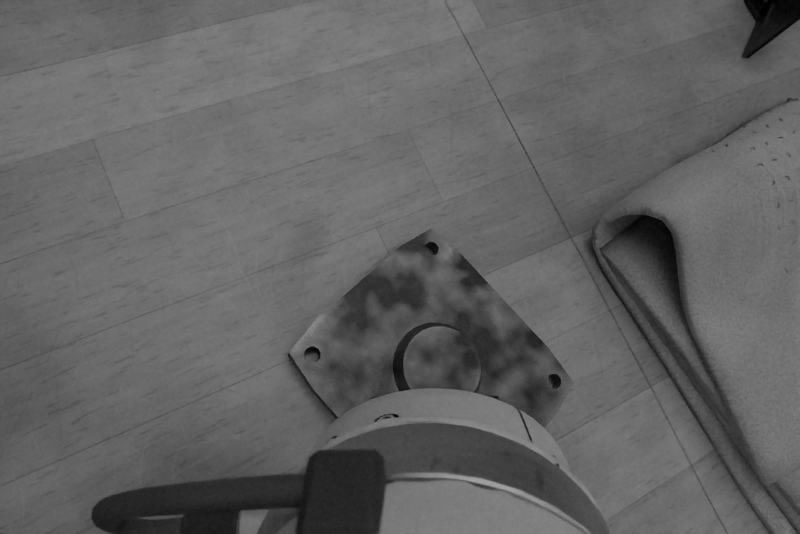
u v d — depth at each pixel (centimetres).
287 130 27.4
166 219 25.1
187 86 26.9
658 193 26.4
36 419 22.0
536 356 26.5
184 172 25.8
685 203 25.6
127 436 22.6
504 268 28.1
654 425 27.8
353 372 24.4
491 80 30.8
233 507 9.7
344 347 24.6
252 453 23.4
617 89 32.6
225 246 25.3
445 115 29.6
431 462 10.2
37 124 24.9
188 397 23.4
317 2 29.6
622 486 26.6
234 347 24.3
